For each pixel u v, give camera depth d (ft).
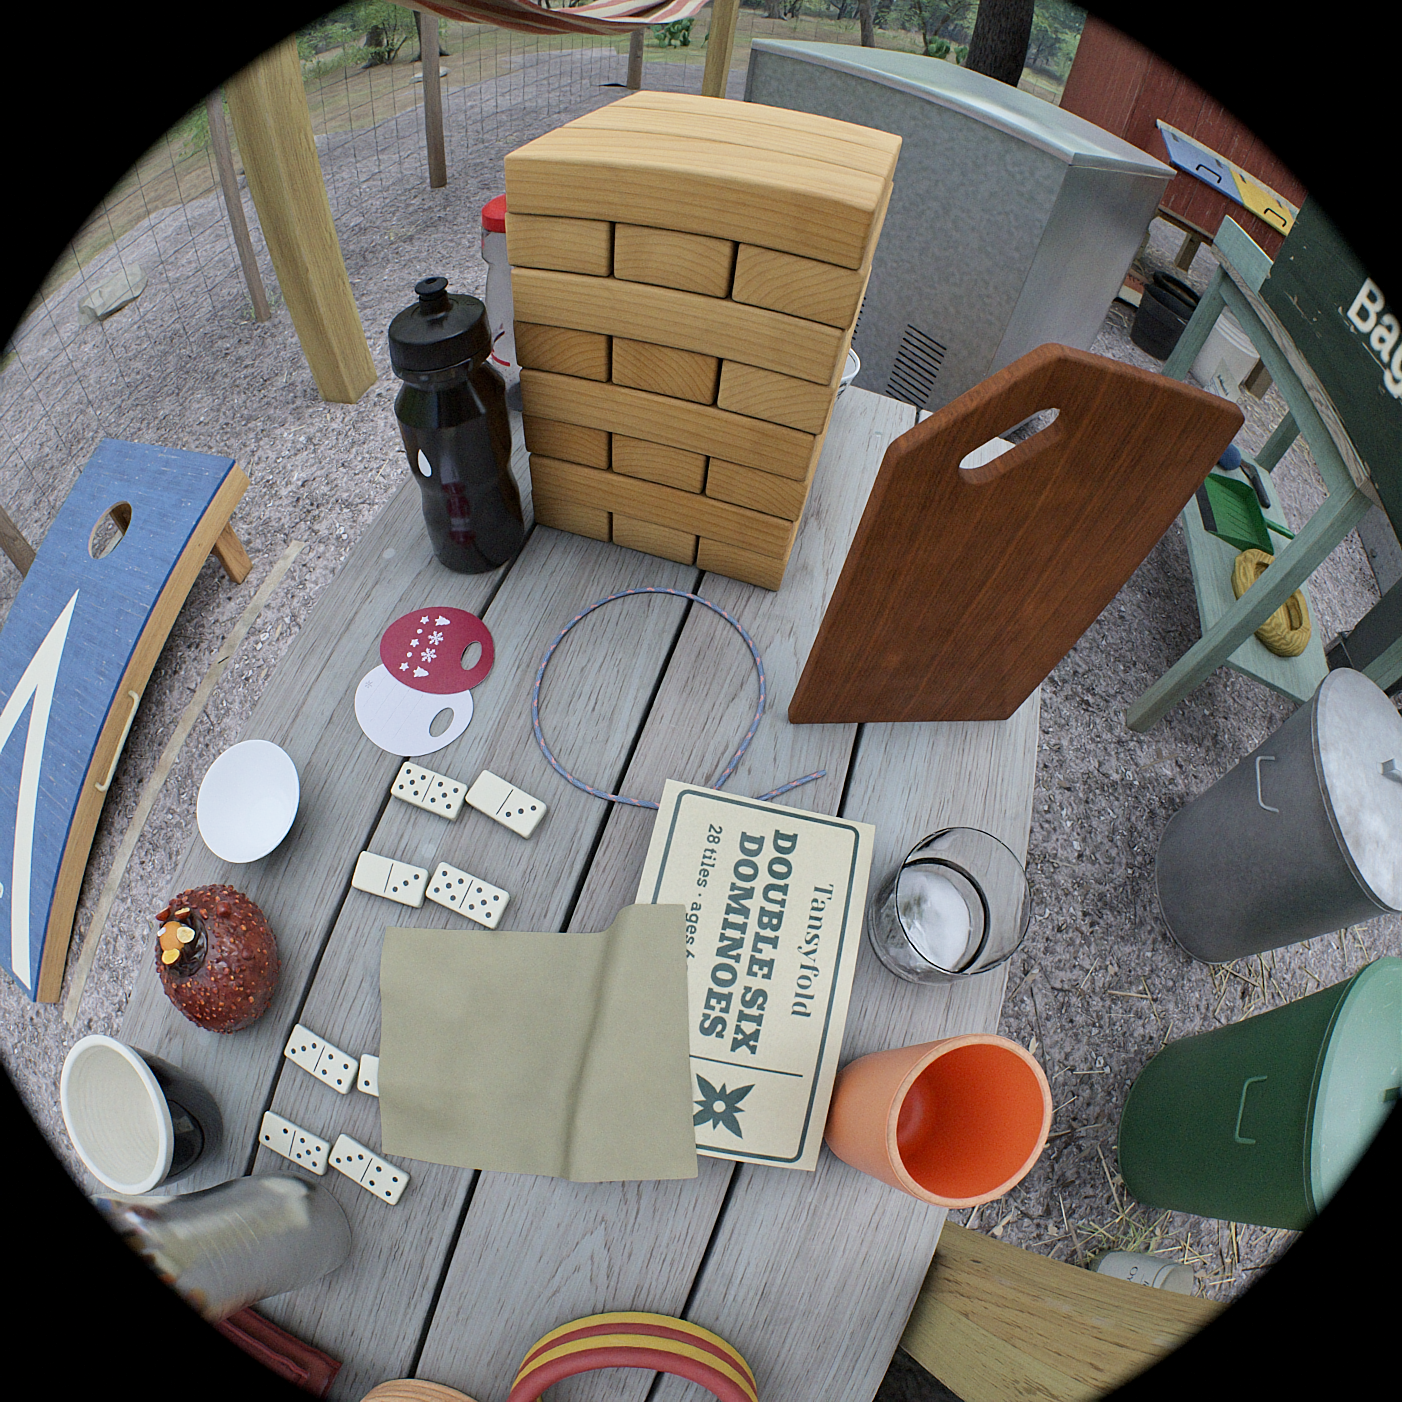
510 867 1.356
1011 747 1.589
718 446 1.370
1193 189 5.160
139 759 3.786
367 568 1.657
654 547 1.711
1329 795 2.458
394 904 1.291
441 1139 1.080
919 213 3.761
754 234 0.944
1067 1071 3.476
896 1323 0.957
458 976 1.215
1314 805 2.590
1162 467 0.872
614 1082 1.038
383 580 1.644
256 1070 1.075
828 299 1.022
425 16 5.435
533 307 1.168
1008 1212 3.045
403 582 1.645
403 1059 1.126
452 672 1.536
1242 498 4.647
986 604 1.190
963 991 1.313
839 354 1.186
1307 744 2.731
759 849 1.259
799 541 1.813
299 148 3.202
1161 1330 0.458
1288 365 2.951
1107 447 0.847
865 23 17.132
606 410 1.361
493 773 1.445
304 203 3.622
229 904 1.072
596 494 1.590
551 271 1.100
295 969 1.192
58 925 2.900
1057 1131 3.291
